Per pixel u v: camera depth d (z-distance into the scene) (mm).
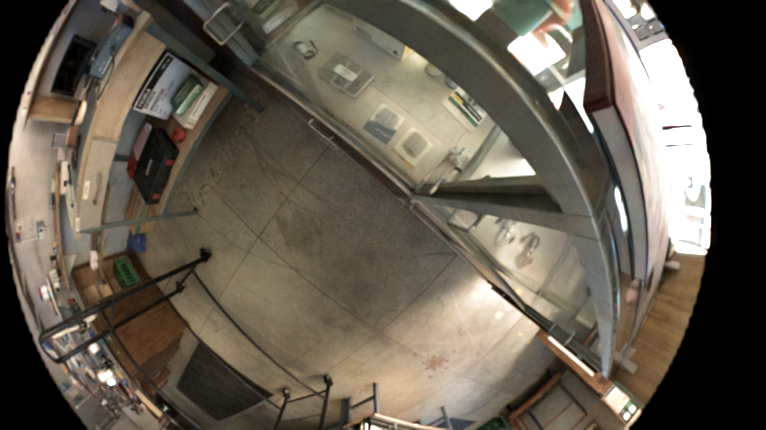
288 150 967
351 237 988
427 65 496
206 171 984
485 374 1045
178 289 913
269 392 1096
